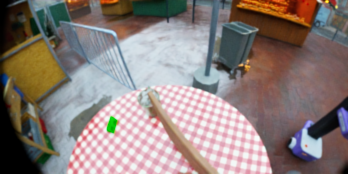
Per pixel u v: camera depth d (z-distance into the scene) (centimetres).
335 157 52.7
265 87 178.9
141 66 222.4
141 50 275.0
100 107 134.0
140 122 35.5
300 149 69.5
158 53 264.8
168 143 30.3
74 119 106.5
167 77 199.9
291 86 175.6
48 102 112.4
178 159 26.1
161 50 276.5
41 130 60.9
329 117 59.4
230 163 24.6
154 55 257.4
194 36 350.7
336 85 158.7
